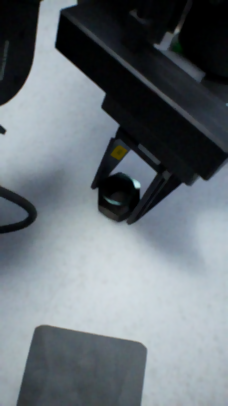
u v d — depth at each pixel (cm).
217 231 35.0
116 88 20.1
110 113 29.1
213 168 18.3
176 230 35.2
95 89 42.5
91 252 34.8
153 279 33.5
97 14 20.6
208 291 32.8
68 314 32.6
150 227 35.5
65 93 42.5
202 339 31.2
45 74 43.8
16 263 34.7
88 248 34.9
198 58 23.1
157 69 19.2
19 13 20.7
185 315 32.1
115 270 34.0
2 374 30.9
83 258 34.6
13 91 23.7
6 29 20.4
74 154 39.2
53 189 37.6
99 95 42.1
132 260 34.3
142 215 34.9
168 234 35.1
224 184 36.9
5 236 35.9
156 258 34.2
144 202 31.5
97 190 37.3
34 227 36.1
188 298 32.6
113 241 35.1
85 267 34.2
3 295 33.6
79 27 19.6
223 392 29.6
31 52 23.3
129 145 30.0
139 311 32.4
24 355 31.4
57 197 37.3
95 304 32.8
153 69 19.1
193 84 19.4
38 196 37.4
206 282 33.1
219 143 17.4
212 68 23.1
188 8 43.3
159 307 32.5
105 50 19.2
